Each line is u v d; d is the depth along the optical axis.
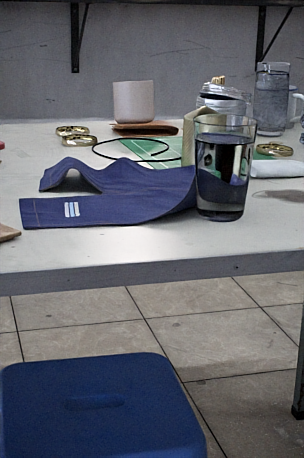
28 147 1.269
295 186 1.068
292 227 0.886
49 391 1.059
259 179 1.101
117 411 1.014
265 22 2.930
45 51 2.734
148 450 0.930
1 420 0.987
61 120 2.836
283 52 2.993
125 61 2.828
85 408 1.056
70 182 1.057
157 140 1.326
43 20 2.696
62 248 0.797
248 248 0.812
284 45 2.984
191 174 1.093
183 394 1.060
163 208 0.937
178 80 2.911
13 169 1.120
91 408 1.059
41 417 0.995
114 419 0.995
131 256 0.779
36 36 2.708
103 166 1.153
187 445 0.942
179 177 1.080
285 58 3.004
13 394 1.049
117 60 2.819
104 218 0.884
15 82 2.742
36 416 0.997
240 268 0.798
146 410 1.018
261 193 1.027
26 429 0.968
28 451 0.923
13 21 2.669
